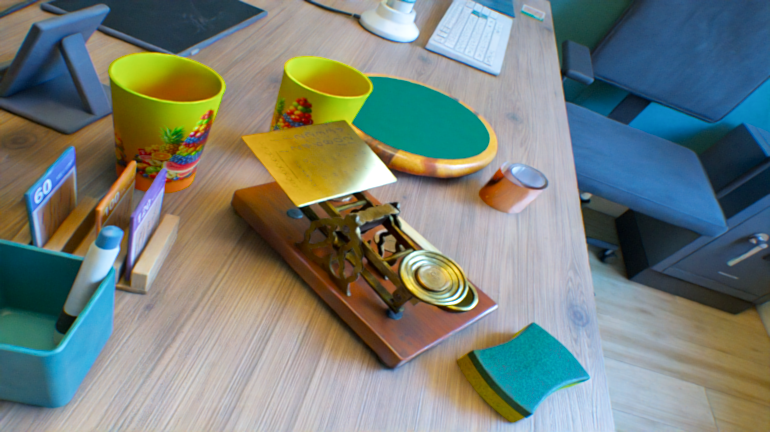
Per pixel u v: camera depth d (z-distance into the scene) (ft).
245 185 1.697
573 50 4.204
